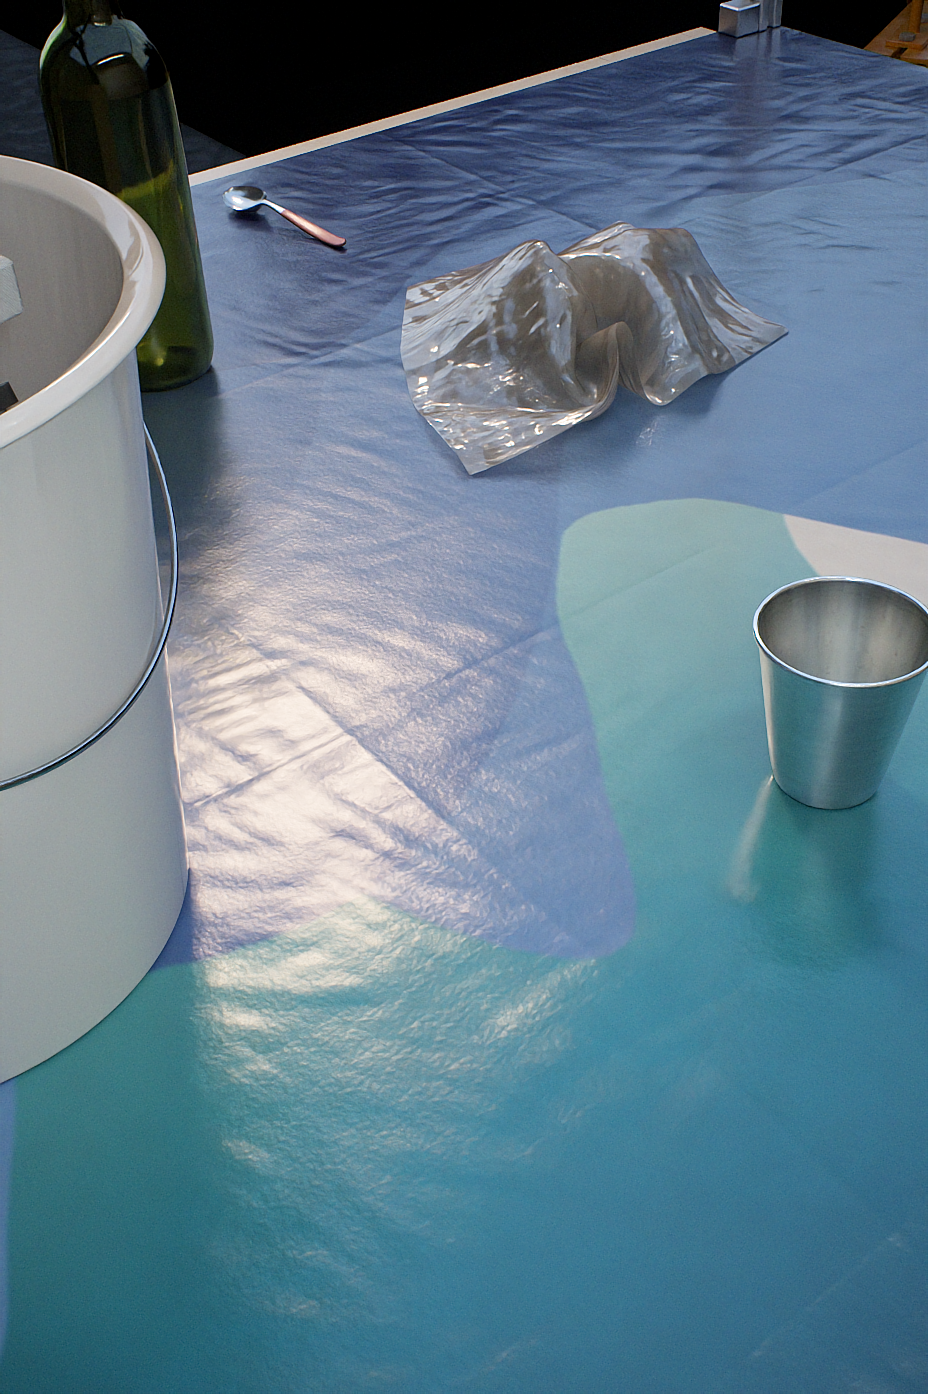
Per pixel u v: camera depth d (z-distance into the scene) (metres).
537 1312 0.486
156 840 0.577
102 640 0.496
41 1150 0.540
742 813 0.658
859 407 0.925
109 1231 0.515
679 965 0.594
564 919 0.615
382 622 0.775
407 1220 0.513
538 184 1.221
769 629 0.646
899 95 1.348
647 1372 0.470
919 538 0.814
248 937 0.614
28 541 0.444
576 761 0.688
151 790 0.562
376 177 1.247
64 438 0.443
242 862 0.647
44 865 0.514
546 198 1.198
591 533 0.830
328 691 0.734
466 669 0.743
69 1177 0.531
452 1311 0.488
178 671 0.750
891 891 0.619
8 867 0.502
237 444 0.920
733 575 0.794
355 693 0.732
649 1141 0.533
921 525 0.823
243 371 0.993
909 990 0.580
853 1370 0.468
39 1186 0.529
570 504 0.853
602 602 0.781
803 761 0.638
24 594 0.452
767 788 0.669
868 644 0.659
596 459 0.890
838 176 1.209
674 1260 0.498
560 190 1.210
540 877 0.633
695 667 0.737
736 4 1.488
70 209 0.536
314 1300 0.493
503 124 1.331
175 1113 0.550
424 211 1.188
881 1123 0.535
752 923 0.609
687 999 0.581
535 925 0.613
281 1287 0.496
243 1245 0.509
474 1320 0.485
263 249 1.143
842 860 0.634
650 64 1.442
